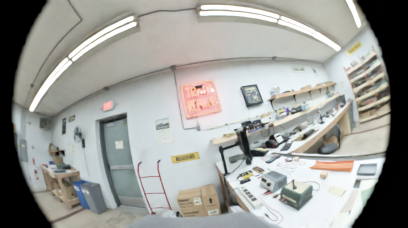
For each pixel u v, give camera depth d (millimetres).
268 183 509
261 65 2160
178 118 1808
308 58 2195
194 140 1728
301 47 1713
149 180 1519
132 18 744
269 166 873
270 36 1465
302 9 731
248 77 2056
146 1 669
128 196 1584
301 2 614
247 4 831
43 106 871
